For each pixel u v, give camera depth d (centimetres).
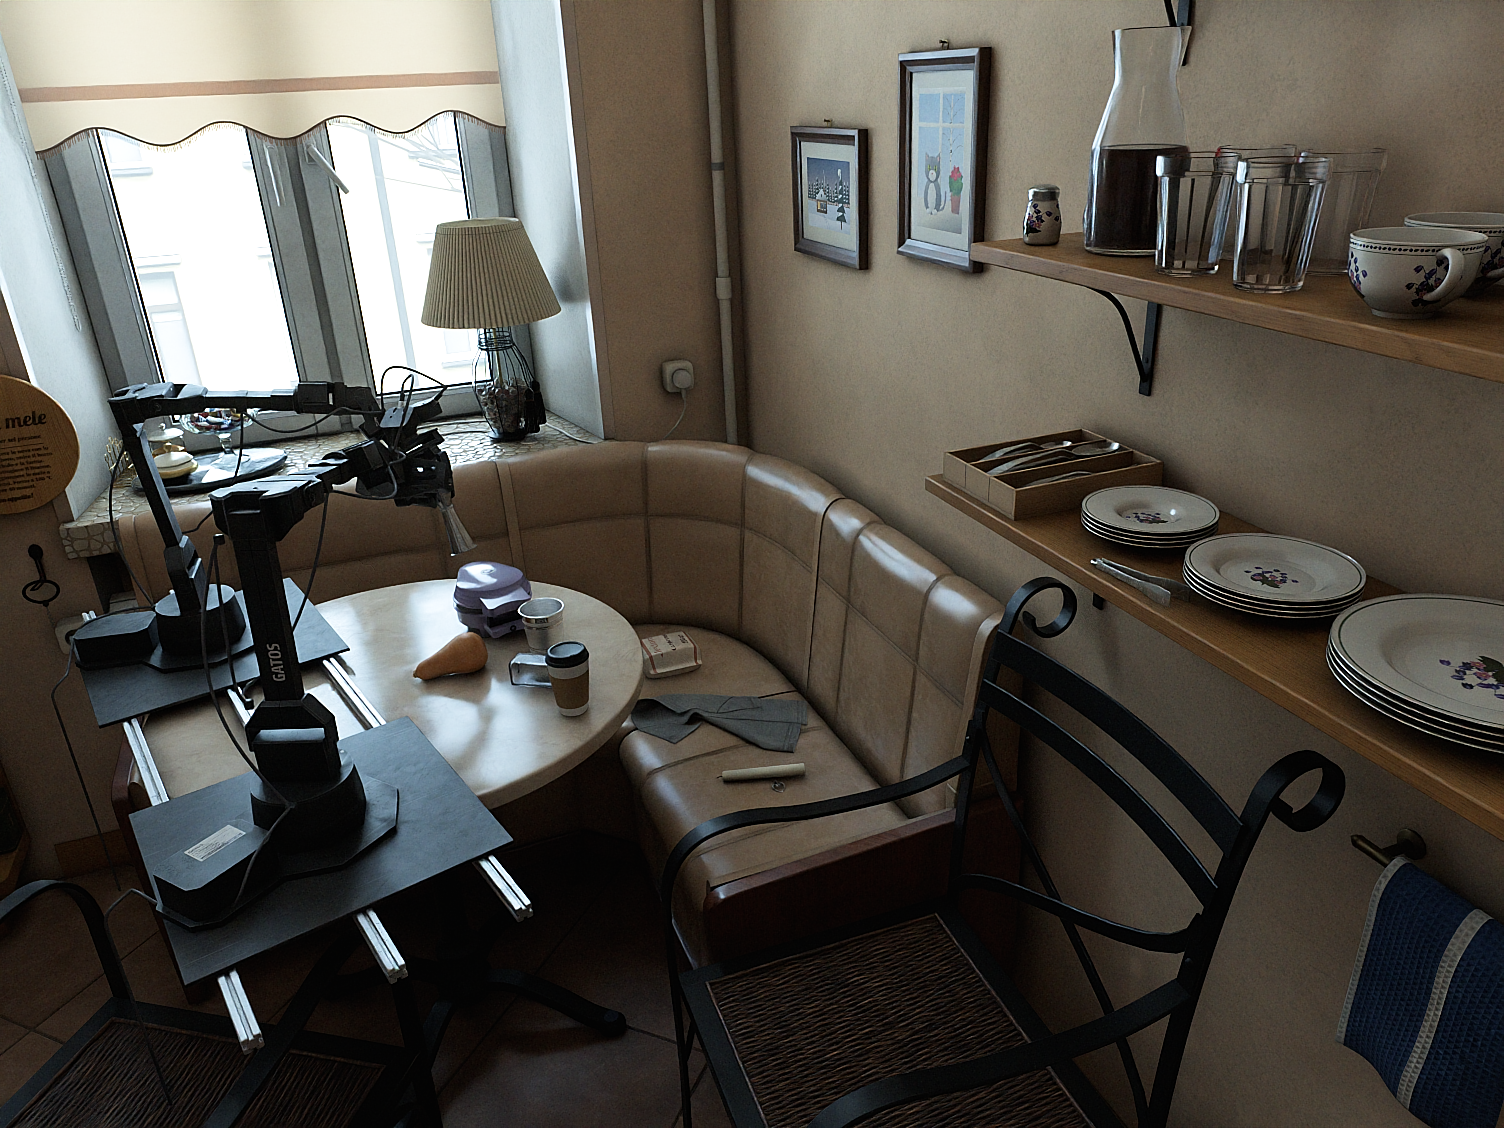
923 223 176.3
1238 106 114.5
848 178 197.5
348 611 204.2
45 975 222.8
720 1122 185.0
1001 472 133.5
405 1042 146.5
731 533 246.6
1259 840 131.9
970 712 168.5
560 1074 195.3
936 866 172.1
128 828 191.0
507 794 151.6
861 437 214.5
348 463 148.2
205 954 119.6
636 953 221.9
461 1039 203.5
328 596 234.8
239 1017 111.9
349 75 241.7
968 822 171.3
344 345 268.1
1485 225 84.1
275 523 126.4
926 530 196.5
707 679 231.6
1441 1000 103.3
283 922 123.7
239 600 204.3
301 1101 139.5
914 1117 133.9
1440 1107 105.8
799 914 164.7
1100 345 142.3
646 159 242.2
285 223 253.7
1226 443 124.9
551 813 227.8
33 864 247.6
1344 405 109.2
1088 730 161.0
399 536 237.2
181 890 121.8
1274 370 116.5
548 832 229.4
